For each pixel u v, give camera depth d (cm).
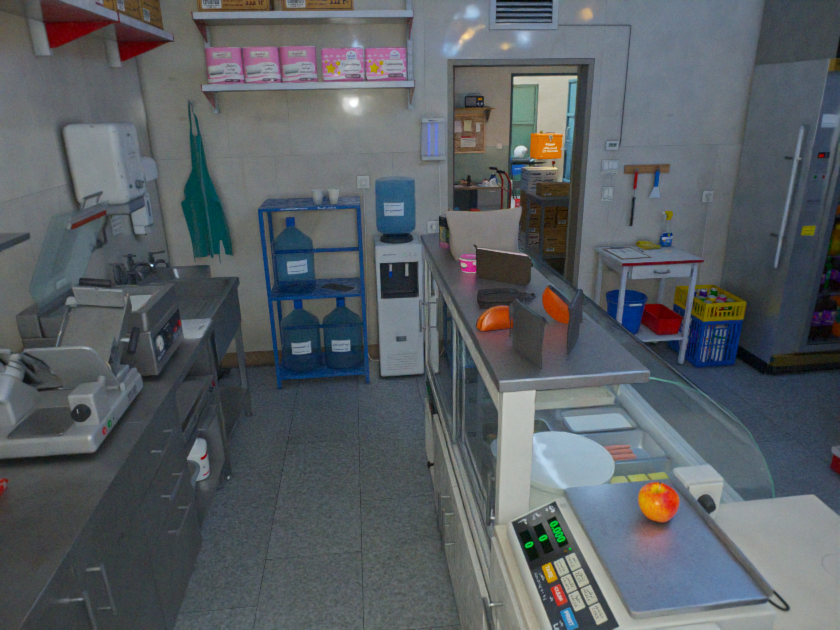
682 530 116.1
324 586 232.5
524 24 371.3
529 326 131.3
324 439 335.6
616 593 105.3
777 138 375.1
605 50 383.2
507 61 379.0
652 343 458.2
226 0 320.5
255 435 340.9
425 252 260.7
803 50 348.5
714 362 414.8
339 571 240.0
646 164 412.4
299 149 383.7
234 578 237.2
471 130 802.3
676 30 383.6
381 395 385.1
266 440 335.6
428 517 270.6
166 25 350.8
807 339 386.7
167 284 233.3
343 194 396.7
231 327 313.6
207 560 247.0
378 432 341.7
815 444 320.1
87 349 164.6
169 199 385.4
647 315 427.5
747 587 102.0
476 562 166.2
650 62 388.9
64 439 160.2
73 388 184.4
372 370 421.5
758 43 387.1
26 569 123.5
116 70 323.3
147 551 180.0
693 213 428.8
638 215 424.7
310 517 272.0
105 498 148.5
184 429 226.3
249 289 412.1
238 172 384.4
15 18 225.9
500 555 132.7
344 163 389.8
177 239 394.8
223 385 403.1
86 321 188.9
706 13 382.0
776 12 368.7
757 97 391.5
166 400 198.5
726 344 410.7
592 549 115.9
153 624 181.1
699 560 108.4
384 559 246.0
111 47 311.0
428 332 276.5
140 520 176.1
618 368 129.7
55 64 255.7
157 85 361.4
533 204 676.3
